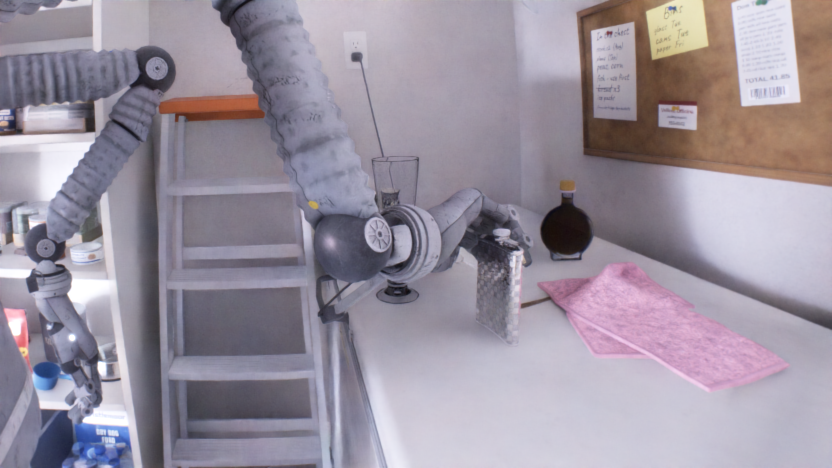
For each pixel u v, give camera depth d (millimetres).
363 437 558
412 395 432
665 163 766
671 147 757
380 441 409
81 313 1246
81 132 1040
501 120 1404
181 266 1242
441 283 743
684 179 736
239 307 1394
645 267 698
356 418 633
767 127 580
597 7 950
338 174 447
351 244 427
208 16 1384
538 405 389
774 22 564
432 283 747
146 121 907
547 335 521
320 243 446
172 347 1167
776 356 411
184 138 1313
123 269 1063
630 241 881
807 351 436
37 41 1354
